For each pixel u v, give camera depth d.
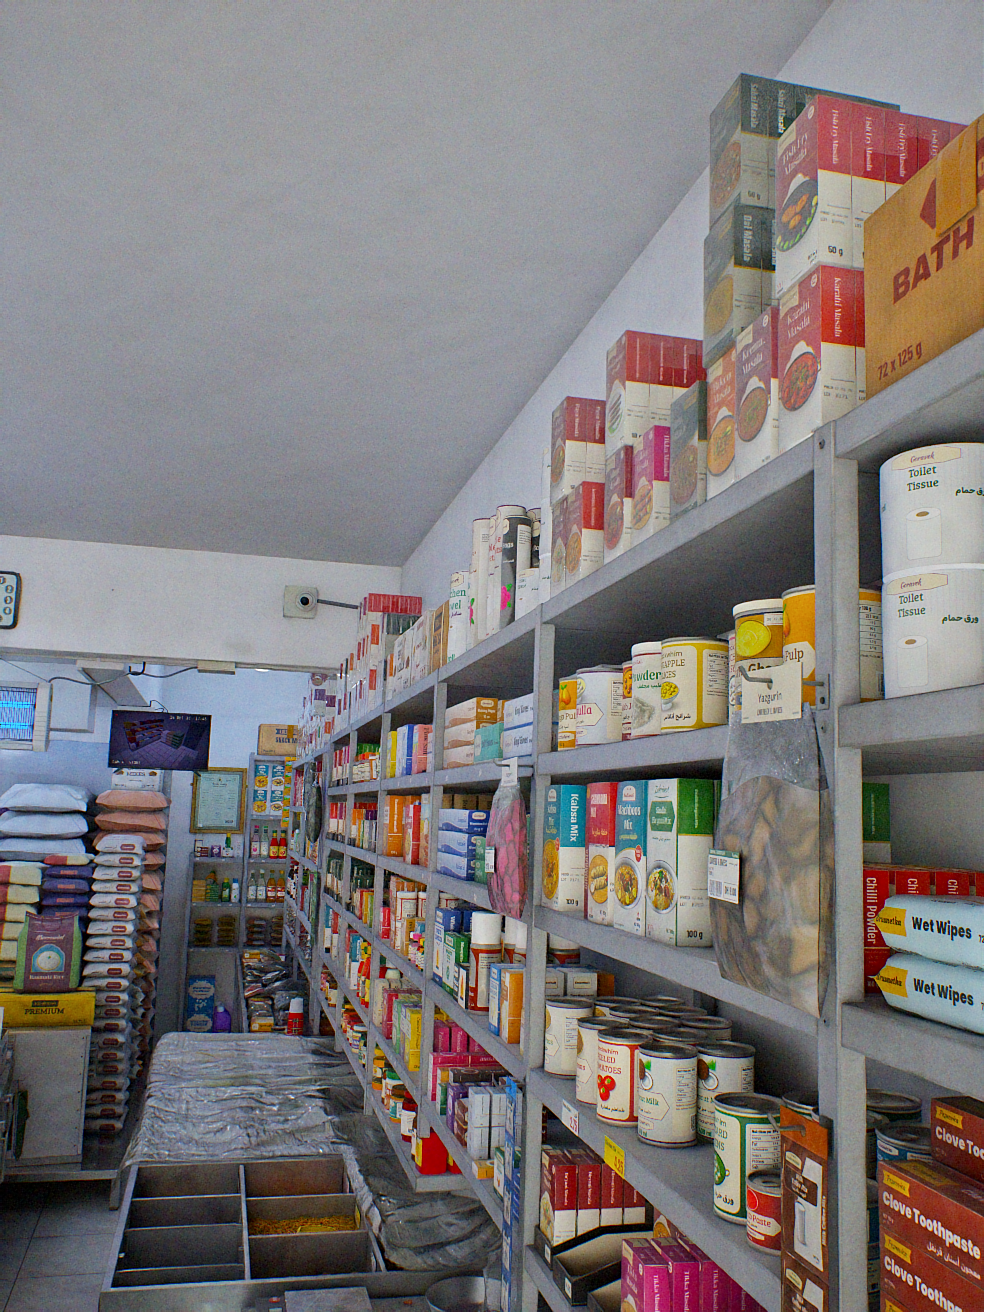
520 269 2.541
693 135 2.023
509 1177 1.739
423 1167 2.639
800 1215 0.891
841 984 0.911
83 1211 5.374
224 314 2.825
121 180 2.232
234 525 4.950
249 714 9.031
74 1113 5.542
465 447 3.790
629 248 2.432
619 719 1.627
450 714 2.665
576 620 1.818
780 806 0.874
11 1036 5.442
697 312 2.120
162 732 7.512
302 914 6.628
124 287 2.695
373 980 3.536
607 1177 1.669
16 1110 5.208
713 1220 1.115
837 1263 0.883
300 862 6.889
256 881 8.878
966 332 0.836
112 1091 6.054
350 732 4.581
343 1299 2.428
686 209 2.209
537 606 1.882
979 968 0.785
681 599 1.616
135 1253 2.797
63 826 7.815
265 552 5.455
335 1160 3.413
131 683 6.123
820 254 1.048
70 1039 5.575
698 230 2.142
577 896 1.702
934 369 0.839
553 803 1.754
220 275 2.618
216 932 8.760
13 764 8.573
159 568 5.416
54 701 6.059
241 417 3.570
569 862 1.706
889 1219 0.846
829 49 1.685
